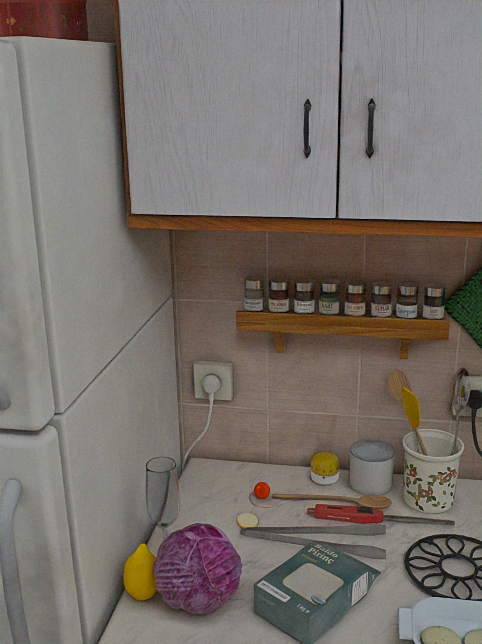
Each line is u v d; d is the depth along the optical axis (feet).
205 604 3.723
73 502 3.476
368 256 4.796
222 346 5.203
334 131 3.528
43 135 2.981
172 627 3.814
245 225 3.824
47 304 3.136
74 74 3.251
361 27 3.348
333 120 3.510
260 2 3.392
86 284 3.511
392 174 3.544
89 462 3.651
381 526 4.519
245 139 3.617
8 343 2.977
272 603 3.761
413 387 5.042
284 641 3.708
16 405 3.071
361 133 3.506
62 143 3.166
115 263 3.894
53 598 3.396
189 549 3.774
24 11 3.500
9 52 2.669
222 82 3.545
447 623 3.788
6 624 3.511
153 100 3.635
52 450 3.210
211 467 5.361
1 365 3.018
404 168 3.524
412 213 3.588
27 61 2.814
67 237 3.267
